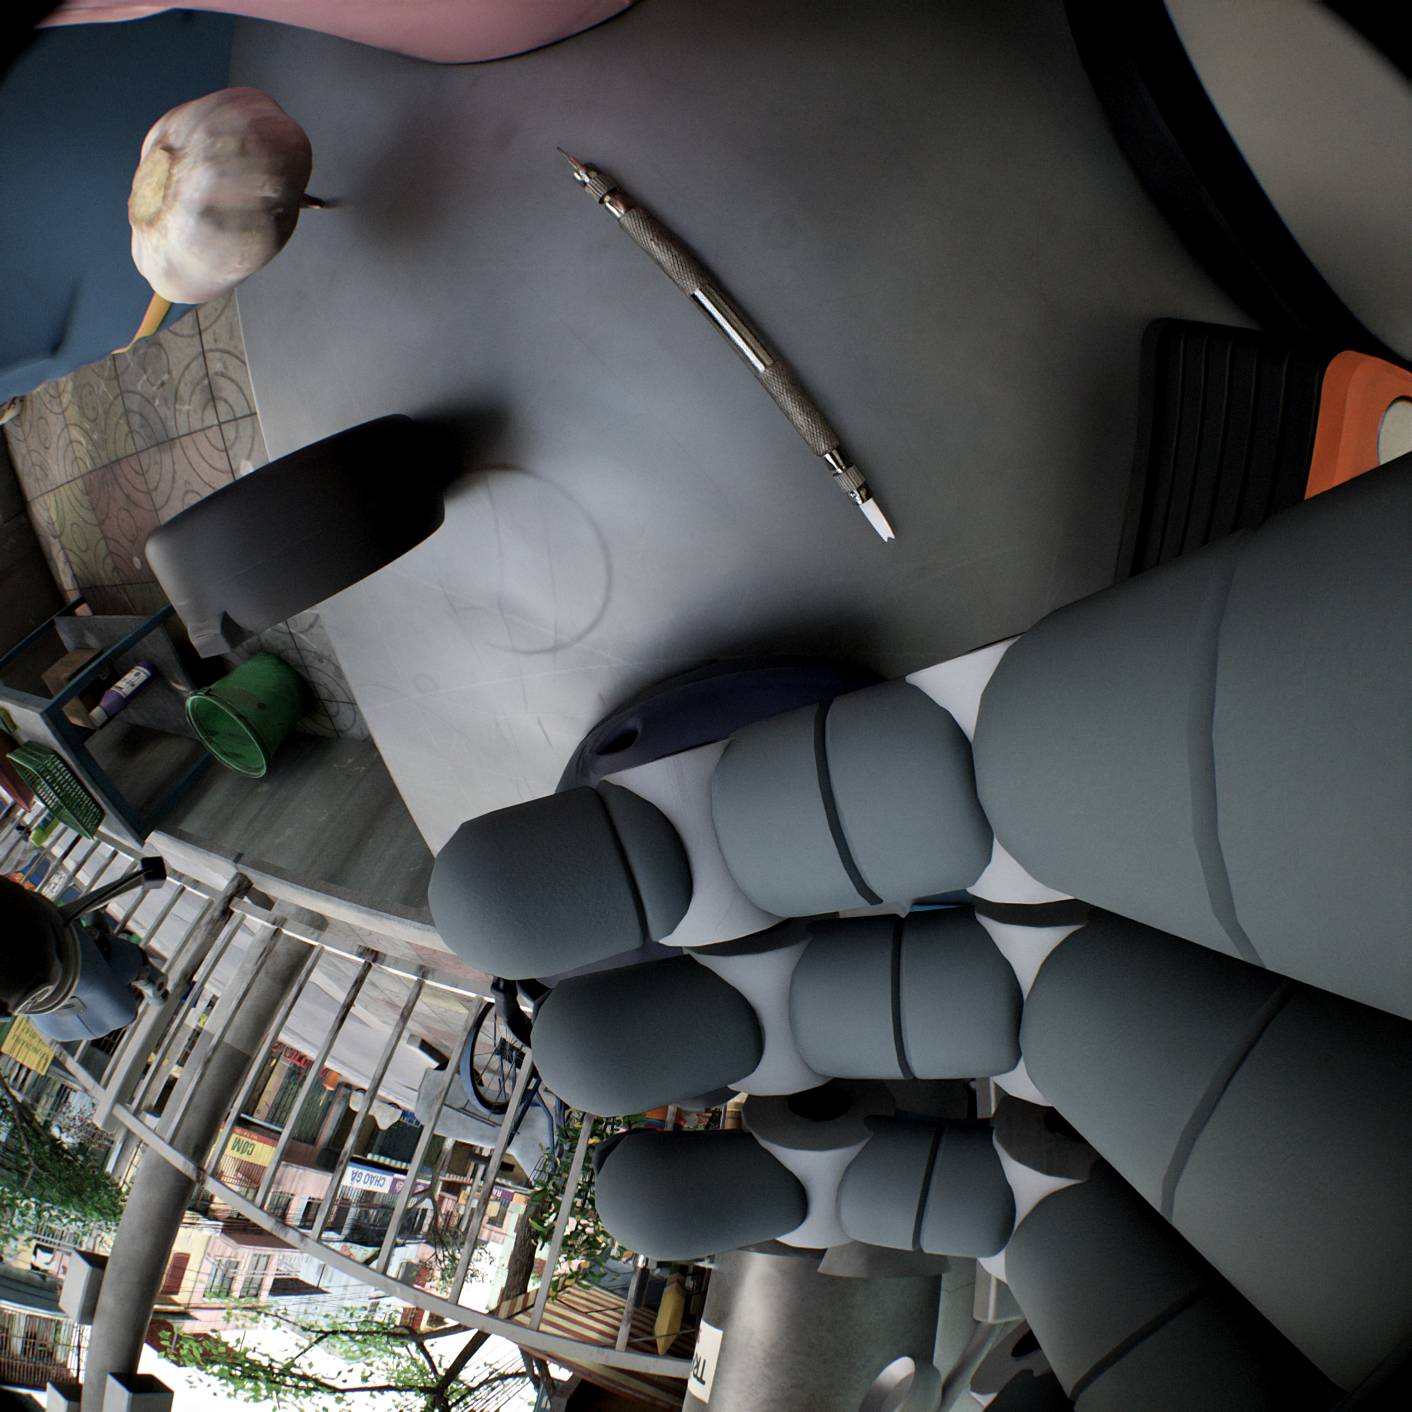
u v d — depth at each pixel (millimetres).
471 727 237
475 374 137
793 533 158
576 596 185
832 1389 238
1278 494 68
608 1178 66
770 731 64
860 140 82
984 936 62
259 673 1209
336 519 107
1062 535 141
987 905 66
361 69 66
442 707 231
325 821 1224
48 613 1248
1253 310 75
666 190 98
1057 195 79
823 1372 255
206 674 1402
